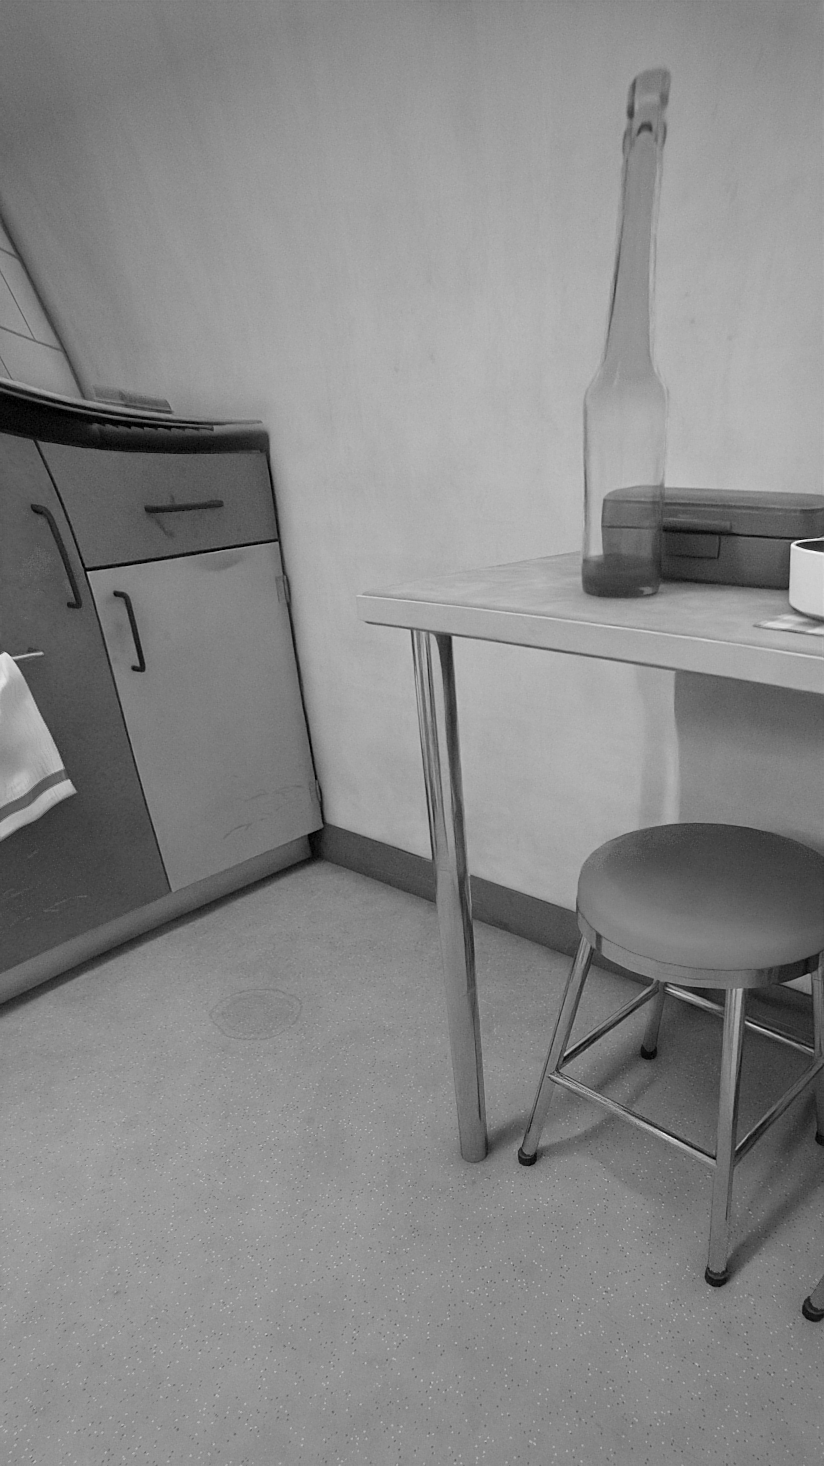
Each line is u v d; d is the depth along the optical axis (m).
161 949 1.635
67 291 1.588
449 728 0.797
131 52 1.300
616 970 1.534
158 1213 1.084
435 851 0.875
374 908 1.762
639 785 1.316
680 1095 1.263
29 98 1.452
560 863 1.503
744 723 1.158
